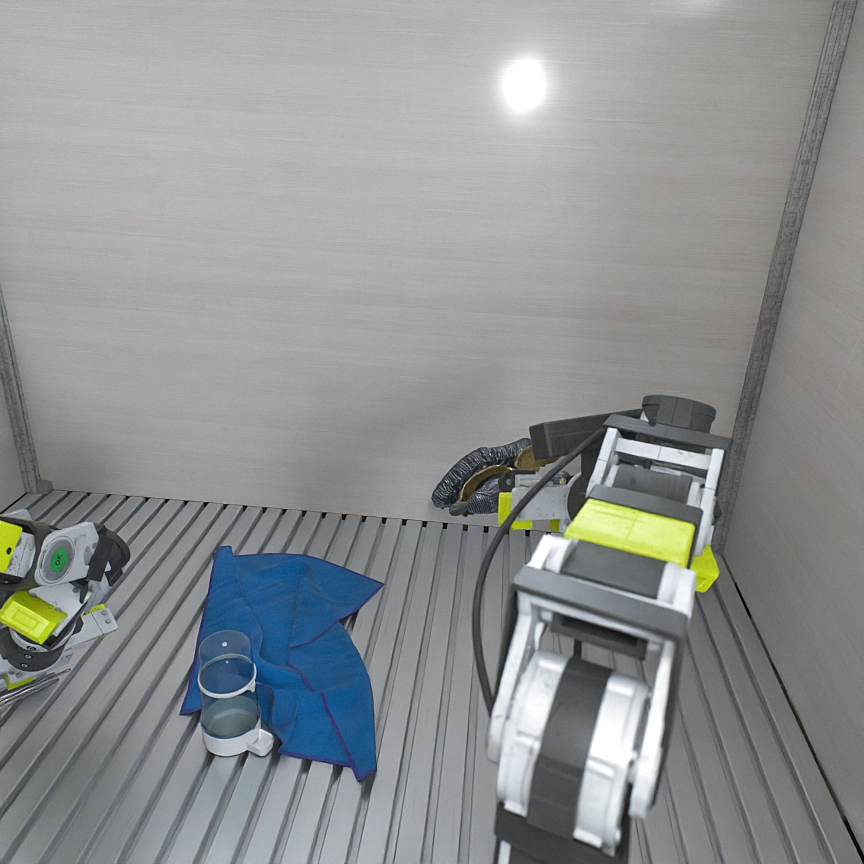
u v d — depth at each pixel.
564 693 0.357
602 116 0.982
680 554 0.410
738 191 1.002
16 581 0.663
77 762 0.790
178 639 0.968
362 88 0.998
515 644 0.379
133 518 1.232
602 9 0.934
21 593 0.689
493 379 1.144
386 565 1.134
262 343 1.159
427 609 1.043
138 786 0.765
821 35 0.923
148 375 1.202
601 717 0.348
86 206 1.102
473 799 0.764
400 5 0.955
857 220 0.837
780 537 0.977
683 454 0.541
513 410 1.161
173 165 1.065
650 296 1.069
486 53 0.967
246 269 1.114
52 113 1.054
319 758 0.802
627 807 0.384
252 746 0.799
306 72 0.998
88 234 1.118
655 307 1.074
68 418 1.249
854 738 0.759
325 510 1.270
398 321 1.122
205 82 1.016
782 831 0.759
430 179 1.035
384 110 1.006
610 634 0.387
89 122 1.053
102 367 1.205
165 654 0.941
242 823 0.731
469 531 1.233
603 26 0.941
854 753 0.757
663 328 1.085
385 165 1.034
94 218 1.108
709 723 0.887
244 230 1.091
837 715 0.796
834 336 0.868
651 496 0.482
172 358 1.186
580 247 1.051
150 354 1.187
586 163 1.007
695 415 0.582
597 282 1.068
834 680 0.807
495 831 0.386
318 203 1.064
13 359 1.208
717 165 0.992
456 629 1.006
